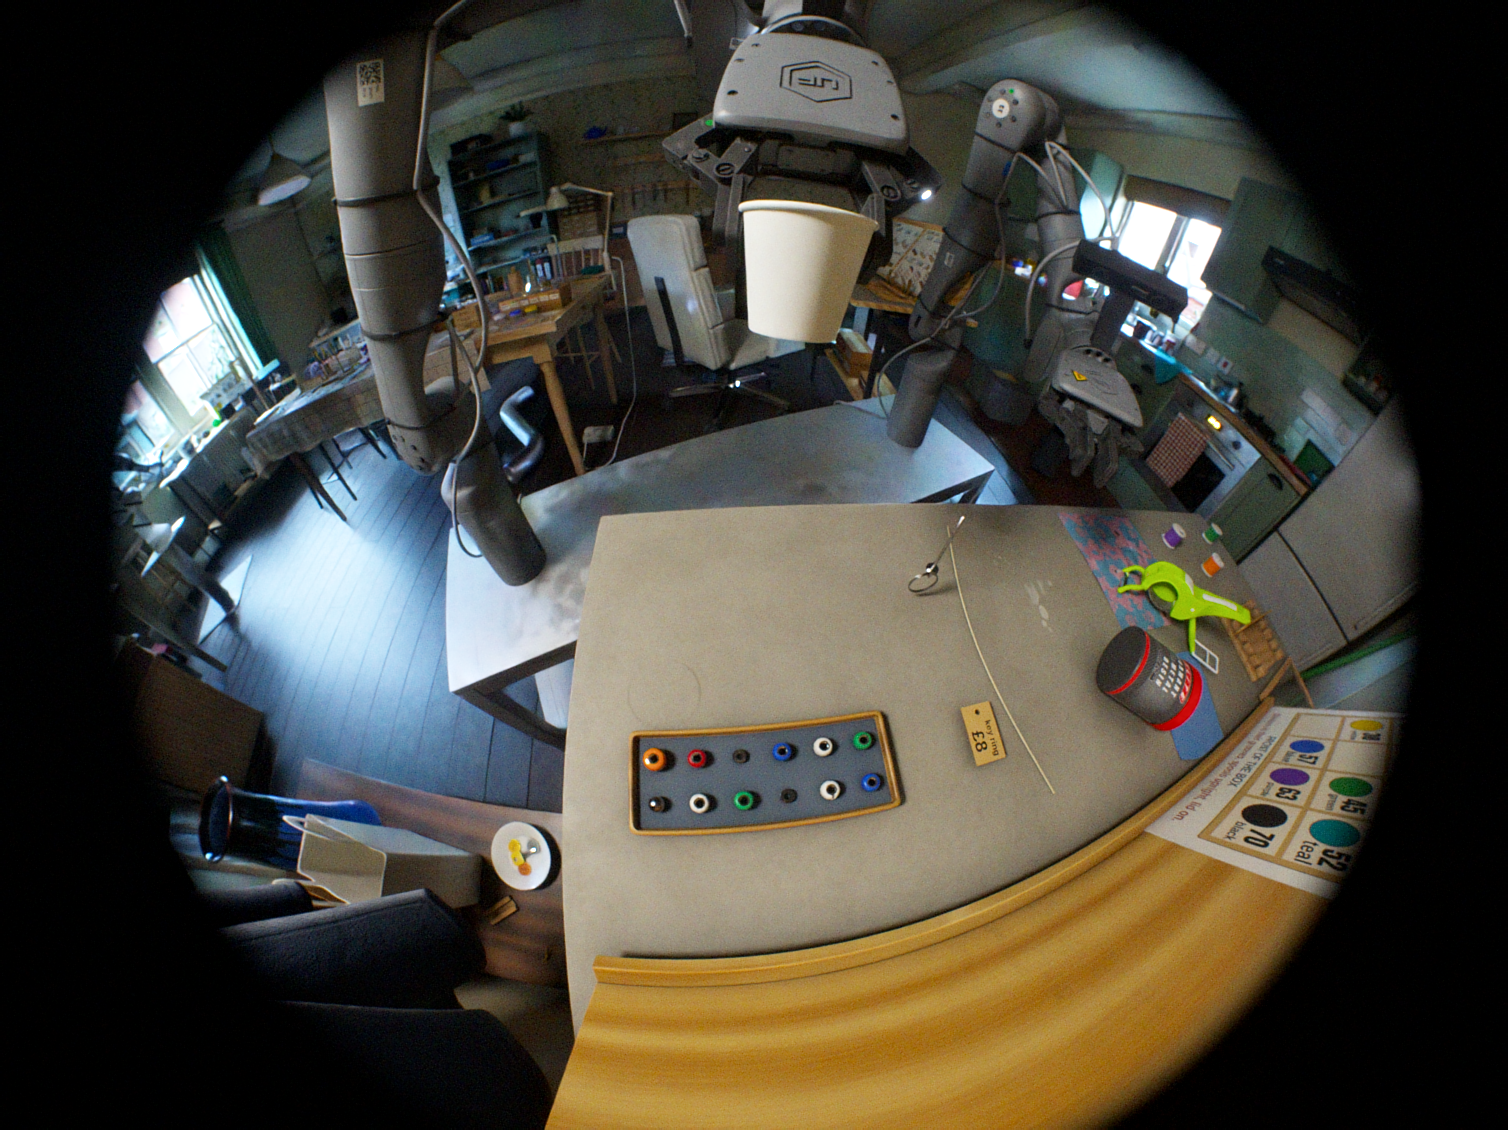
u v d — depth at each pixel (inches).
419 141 3.61
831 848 8.48
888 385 64.85
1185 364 52.51
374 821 14.44
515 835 16.78
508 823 17.46
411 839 13.28
